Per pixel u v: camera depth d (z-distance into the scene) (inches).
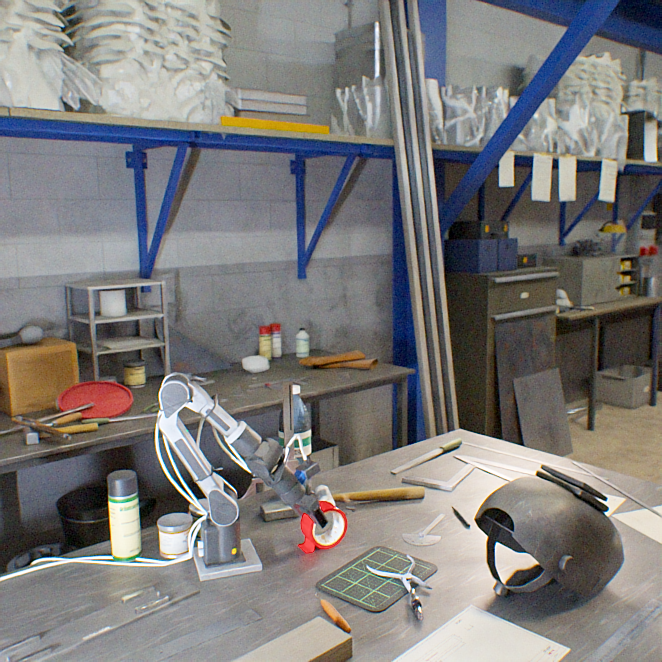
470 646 49.75
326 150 137.83
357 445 182.85
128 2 107.62
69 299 128.73
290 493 62.27
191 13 114.92
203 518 62.41
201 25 116.29
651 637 50.51
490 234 182.90
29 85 98.15
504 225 187.22
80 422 110.08
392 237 181.94
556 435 193.68
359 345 179.33
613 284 231.95
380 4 143.40
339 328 174.23
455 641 50.35
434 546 65.01
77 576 60.56
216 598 56.67
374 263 179.56
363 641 50.59
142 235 136.32
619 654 48.62
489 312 177.83
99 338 134.46
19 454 95.27
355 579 59.09
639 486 78.53
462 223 183.17
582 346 250.85
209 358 146.36
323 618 53.59
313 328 168.79
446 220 172.77
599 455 194.96
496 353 180.11
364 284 178.10
